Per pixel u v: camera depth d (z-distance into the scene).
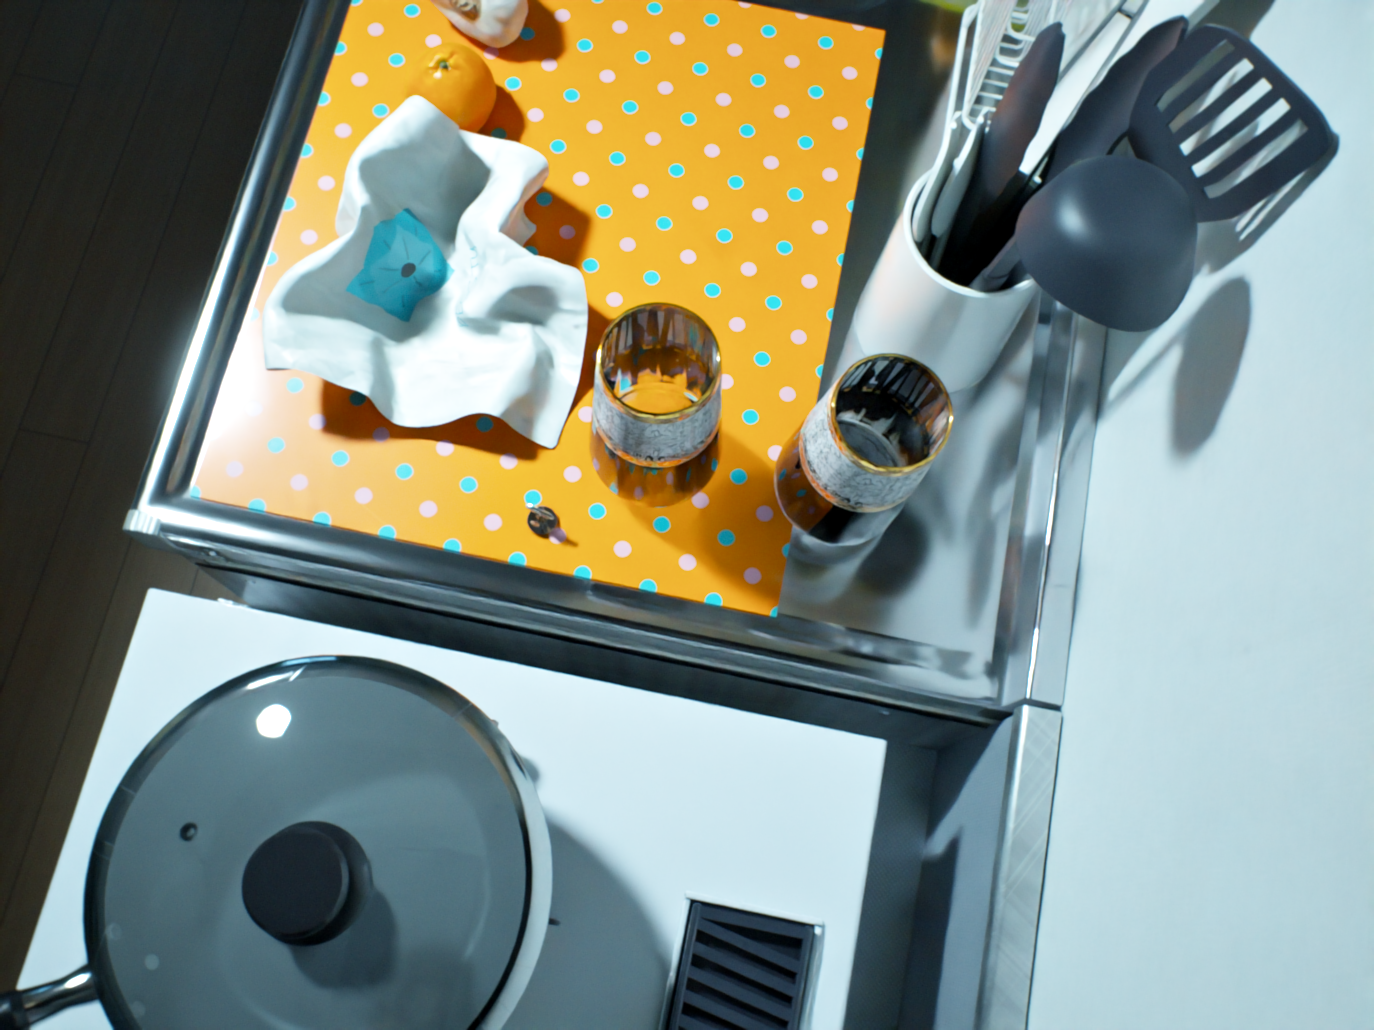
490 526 0.747
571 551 0.745
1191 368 0.600
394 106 0.821
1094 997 0.560
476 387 0.738
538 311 0.760
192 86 1.726
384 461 0.755
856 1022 0.847
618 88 0.832
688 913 0.691
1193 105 0.679
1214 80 0.530
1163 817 0.525
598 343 0.782
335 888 0.546
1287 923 0.409
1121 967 0.537
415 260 0.762
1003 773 0.716
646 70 0.837
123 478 1.570
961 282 0.772
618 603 0.735
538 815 0.602
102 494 1.564
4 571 1.532
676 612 0.736
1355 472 0.425
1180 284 0.519
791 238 0.808
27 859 1.442
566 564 0.743
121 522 1.555
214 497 0.744
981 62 0.777
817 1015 0.680
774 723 0.722
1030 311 0.804
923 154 0.831
